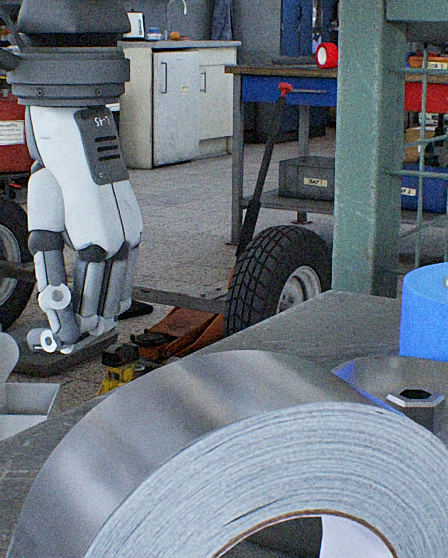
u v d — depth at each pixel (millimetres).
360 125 778
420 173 778
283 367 201
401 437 190
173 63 7728
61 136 542
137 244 577
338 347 526
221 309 3018
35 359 3314
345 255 804
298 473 183
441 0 734
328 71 4658
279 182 5155
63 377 3158
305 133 5565
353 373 431
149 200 6364
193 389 191
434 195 4748
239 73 4890
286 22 9296
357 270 801
